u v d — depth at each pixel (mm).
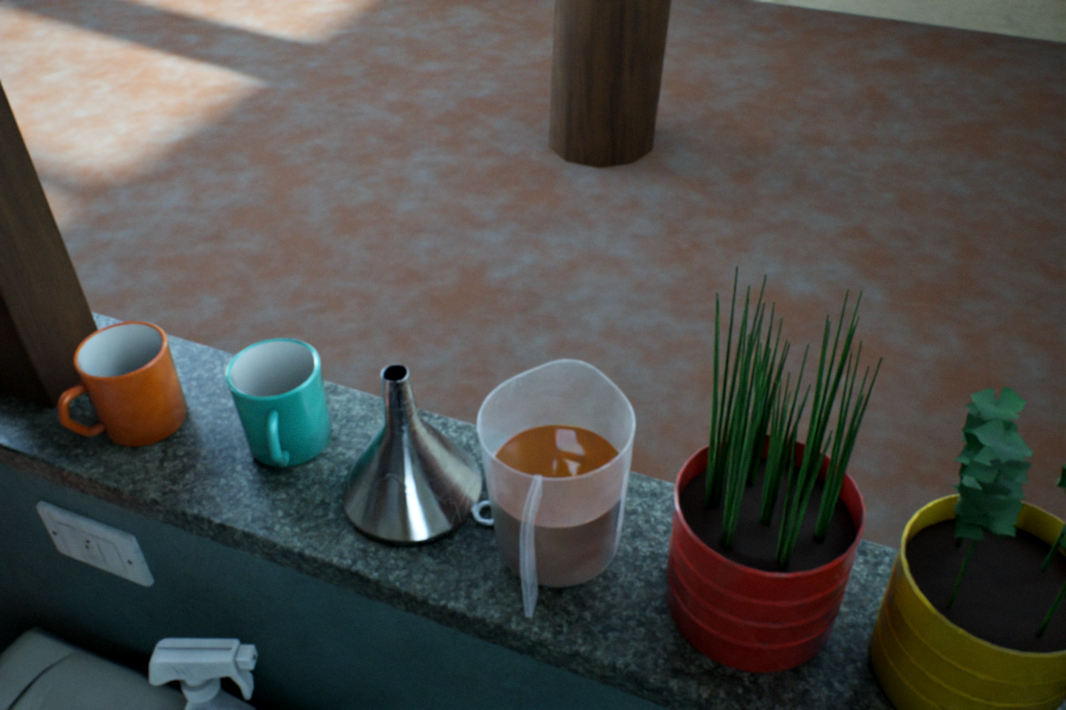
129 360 945
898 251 3183
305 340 2912
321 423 894
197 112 3998
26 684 1098
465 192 3503
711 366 2789
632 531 835
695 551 689
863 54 4268
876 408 2650
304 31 4574
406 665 913
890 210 3361
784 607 680
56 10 4823
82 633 1195
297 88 4140
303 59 4349
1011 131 3745
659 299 3022
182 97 4100
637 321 2945
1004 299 2987
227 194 3526
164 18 4721
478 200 3462
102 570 1057
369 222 3373
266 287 3110
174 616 1055
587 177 3561
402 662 912
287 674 1030
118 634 1150
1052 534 695
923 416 2624
